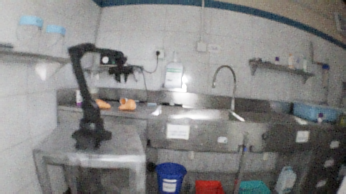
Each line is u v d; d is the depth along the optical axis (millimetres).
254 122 1140
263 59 1663
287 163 1542
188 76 1736
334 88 1616
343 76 1576
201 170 1849
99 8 1665
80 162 612
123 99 1519
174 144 1222
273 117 1593
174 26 1682
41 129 1022
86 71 1659
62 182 1244
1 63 588
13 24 606
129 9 1682
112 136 867
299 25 1566
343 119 1139
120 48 1741
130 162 665
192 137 1176
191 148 1219
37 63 923
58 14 1023
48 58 763
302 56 1615
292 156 1473
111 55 906
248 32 1638
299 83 1659
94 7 1552
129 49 1737
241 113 1503
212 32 1666
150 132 1189
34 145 932
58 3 977
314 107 1271
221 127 1156
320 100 1657
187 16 1660
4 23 529
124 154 671
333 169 1142
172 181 1290
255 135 1149
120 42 1733
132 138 871
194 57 1710
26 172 809
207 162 1833
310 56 1604
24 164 802
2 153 610
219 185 1487
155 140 1226
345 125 1098
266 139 1147
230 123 1146
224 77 1715
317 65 1608
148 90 1761
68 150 619
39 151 556
